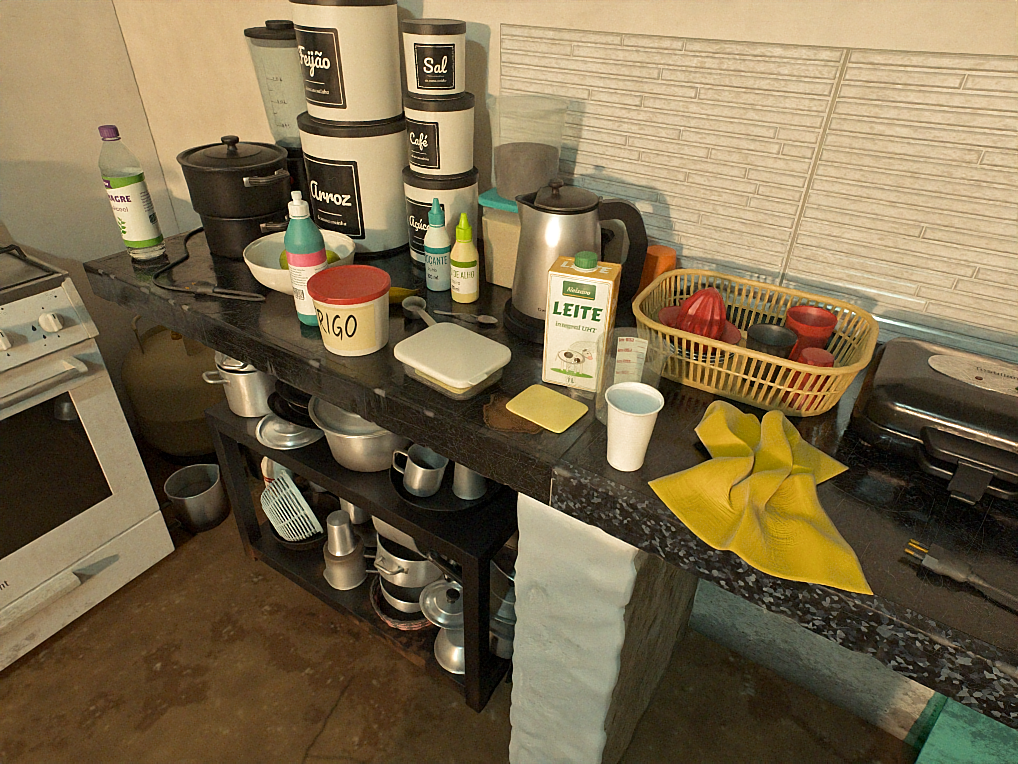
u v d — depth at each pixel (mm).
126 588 1744
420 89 1164
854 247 1047
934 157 941
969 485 751
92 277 1319
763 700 1511
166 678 1535
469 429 881
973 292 988
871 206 1010
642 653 1162
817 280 1102
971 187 933
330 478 1364
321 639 1620
